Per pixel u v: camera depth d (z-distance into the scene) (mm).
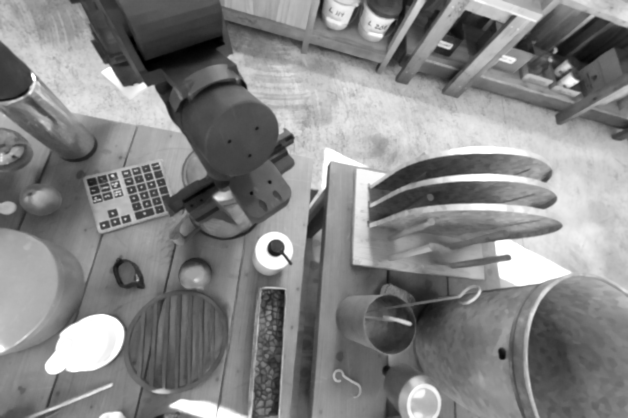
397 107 1826
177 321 533
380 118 1767
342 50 1721
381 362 648
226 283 588
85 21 1476
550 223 524
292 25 1587
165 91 230
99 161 595
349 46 1691
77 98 1356
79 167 583
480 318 495
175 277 568
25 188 509
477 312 513
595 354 529
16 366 474
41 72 1350
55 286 446
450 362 535
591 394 518
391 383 543
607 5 1317
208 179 317
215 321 563
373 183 712
